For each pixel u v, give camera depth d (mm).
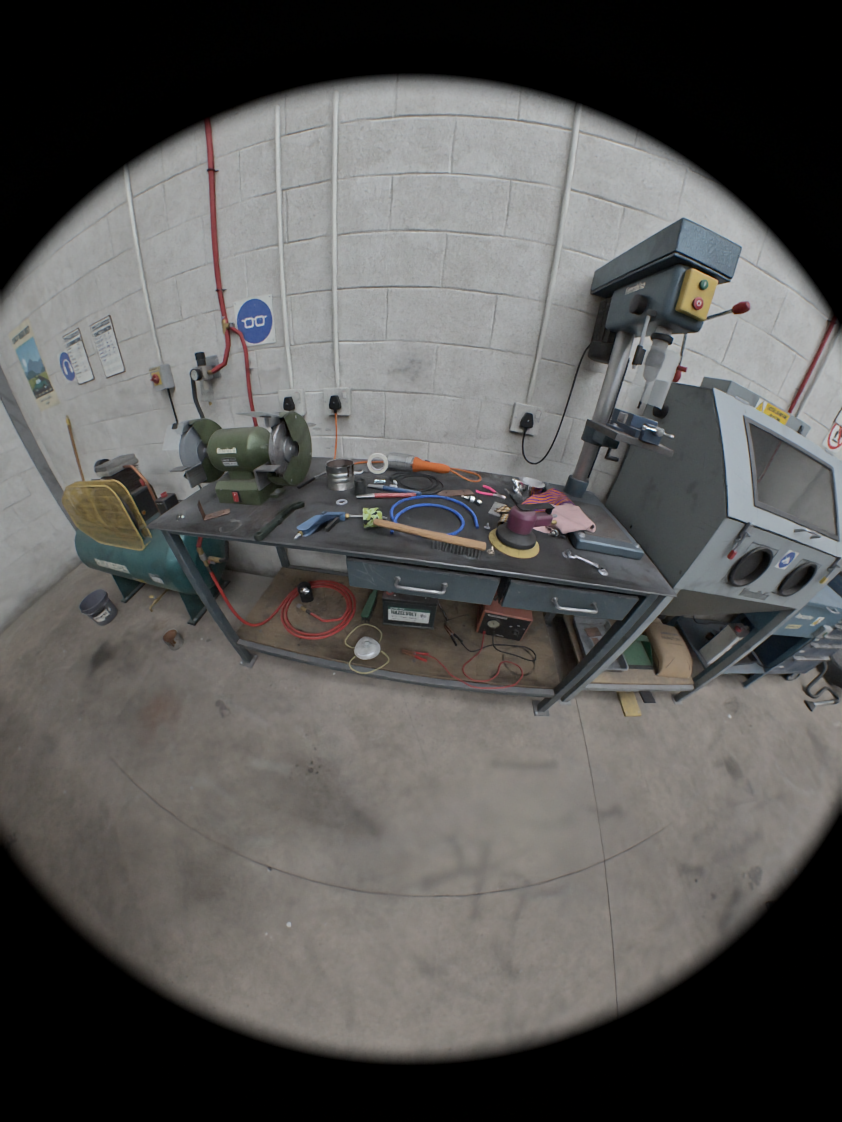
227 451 707
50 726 784
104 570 1263
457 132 354
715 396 490
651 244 322
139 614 1450
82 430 1166
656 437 523
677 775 876
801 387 524
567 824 800
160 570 1124
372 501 851
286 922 522
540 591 689
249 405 1063
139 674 1140
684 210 351
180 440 688
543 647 1272
